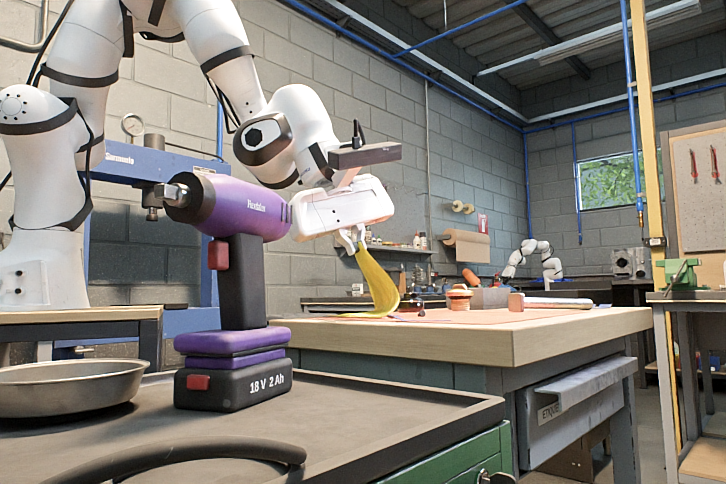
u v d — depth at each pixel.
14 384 0.393
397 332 0.582
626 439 0.925
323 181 0.867
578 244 5.396
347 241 0.815
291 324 0.714
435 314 0.805
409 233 3.946
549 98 5.732
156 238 2.390
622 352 0.940
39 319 0.712
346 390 0.545
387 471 0.305
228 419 0.427
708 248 2.396
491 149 5.243
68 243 0.866
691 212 2.453
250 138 0.823
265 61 3.008
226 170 2.275
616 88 5.241
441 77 4.474
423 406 0.462
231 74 0.913
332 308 2.858
